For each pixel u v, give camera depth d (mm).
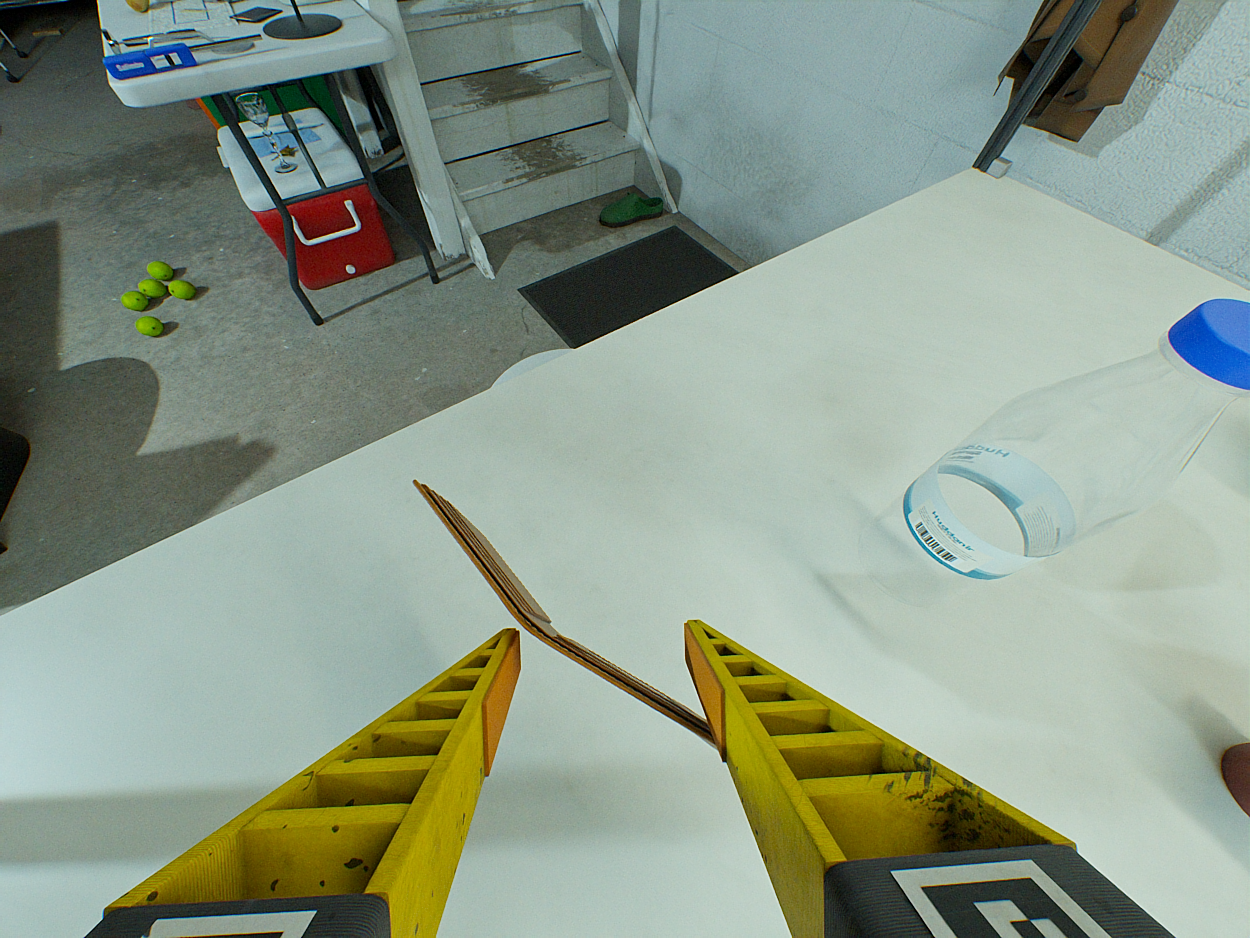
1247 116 742
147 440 1297
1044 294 486
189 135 2306
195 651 277
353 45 1011
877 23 1106
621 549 319
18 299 1609
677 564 314
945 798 70
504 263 1780
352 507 332
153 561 307
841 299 473
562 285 1707
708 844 233
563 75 1847
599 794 244
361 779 77
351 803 77
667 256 1826
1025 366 427
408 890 60
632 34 1770
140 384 1409
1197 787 250
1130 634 295
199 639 281
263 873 66
